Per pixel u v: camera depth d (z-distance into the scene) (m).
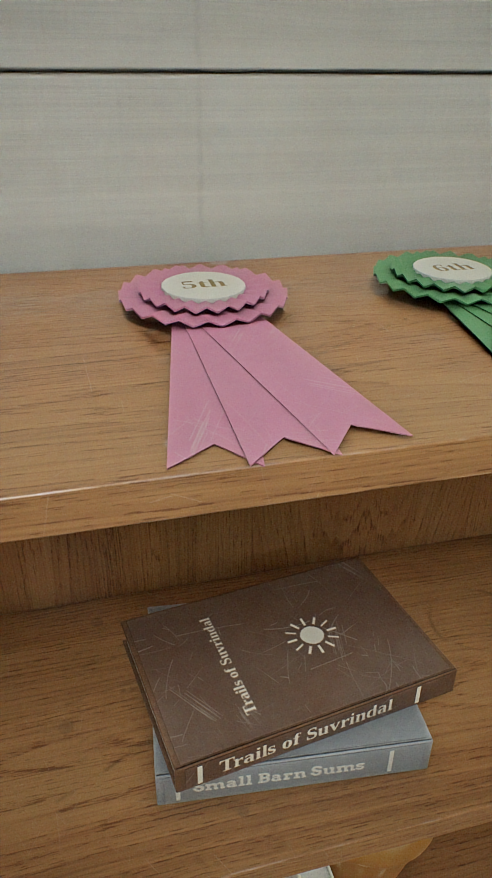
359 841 0.445
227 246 0.556
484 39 0.532
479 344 0.387
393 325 0.413
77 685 0.551
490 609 0.631
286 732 0.456
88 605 0.631
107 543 0.614
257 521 0.645
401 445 0.287
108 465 0.270
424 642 0.524
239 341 0.371
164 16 0.471
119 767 0.489
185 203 0.532
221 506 0.276
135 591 0.647
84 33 0.464
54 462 0.272
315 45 0.503
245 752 0.447
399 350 0.378
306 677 0.494
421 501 0.686
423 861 0.738
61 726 0.518
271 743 0.454
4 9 0.446
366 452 0.282
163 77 0.488
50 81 0.471
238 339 0.373
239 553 0.658
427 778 0.484
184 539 0.633
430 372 0.352
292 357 0.354
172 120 0.502
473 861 0.739
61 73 0.474
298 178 0.545
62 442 0.286
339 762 0.470
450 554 0.700
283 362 0.349
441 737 0.513
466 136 0.564
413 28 0.515
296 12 0.490
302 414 0.303
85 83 0.477
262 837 0.446
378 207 0.573
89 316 0.421
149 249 0.542
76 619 0.615
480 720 0.526
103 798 0.468
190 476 0.266
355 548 0.693
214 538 0.642
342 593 0.571
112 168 0.507
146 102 0.492
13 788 0.474
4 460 0.273
